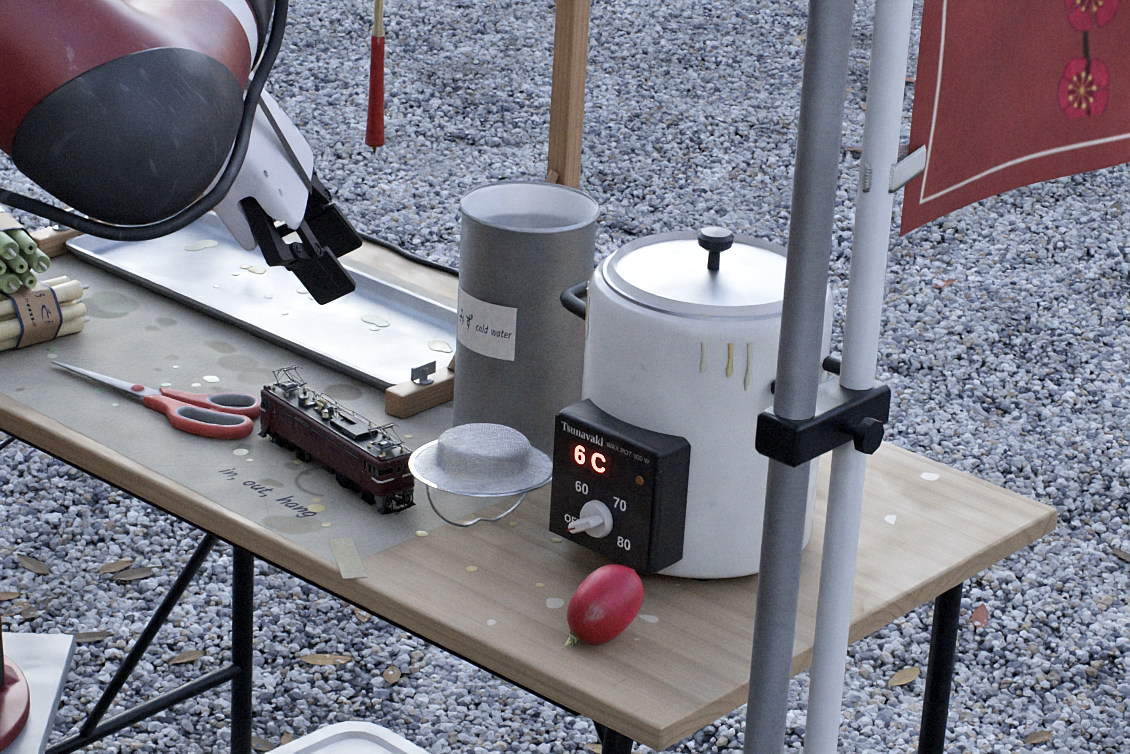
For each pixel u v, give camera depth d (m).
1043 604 3.735
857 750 3.374
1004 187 1.833
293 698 3.400
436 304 2.633
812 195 1.669
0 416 2.417
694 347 2.118
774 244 2.246
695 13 6.040
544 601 2.165
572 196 2.389
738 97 5.556
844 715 3.452
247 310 2.631
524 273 2.313
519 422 2.363
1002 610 3.724
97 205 1.569
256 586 3.639
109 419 2.404
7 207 4.783
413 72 5.556
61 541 3.718
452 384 2.476
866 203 1.725
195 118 1.568
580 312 2.241
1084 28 1.848
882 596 2.207
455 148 5.176
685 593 2.191
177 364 2.514
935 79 1.739
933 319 4.587
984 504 2.365
